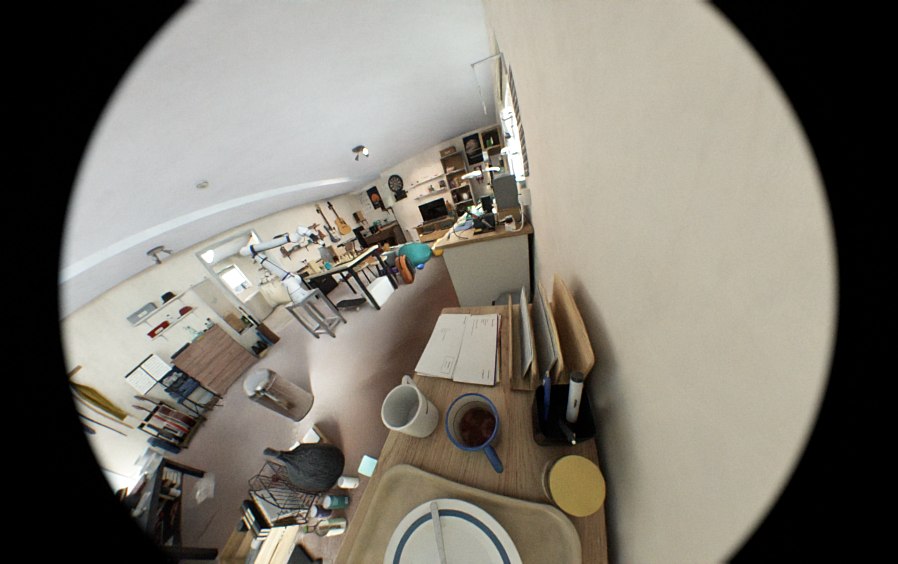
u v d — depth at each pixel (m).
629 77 0.074
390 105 1.230
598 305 0.242
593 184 0.201
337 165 2.114
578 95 0.157
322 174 2.153
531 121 0.432
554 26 0.121
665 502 0.059
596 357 0.248
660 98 0.059
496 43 0.561
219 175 0.826
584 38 0.092
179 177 0.535
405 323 1.723
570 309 0.276
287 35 0.299
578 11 0.074
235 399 1.379
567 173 0.285
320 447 0.653
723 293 0.054
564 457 0.138
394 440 0.279
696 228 0.068
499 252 1.009
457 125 2.282
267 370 0.924
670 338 0.098
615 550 0.080
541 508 0.136
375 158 2.551
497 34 0.420
